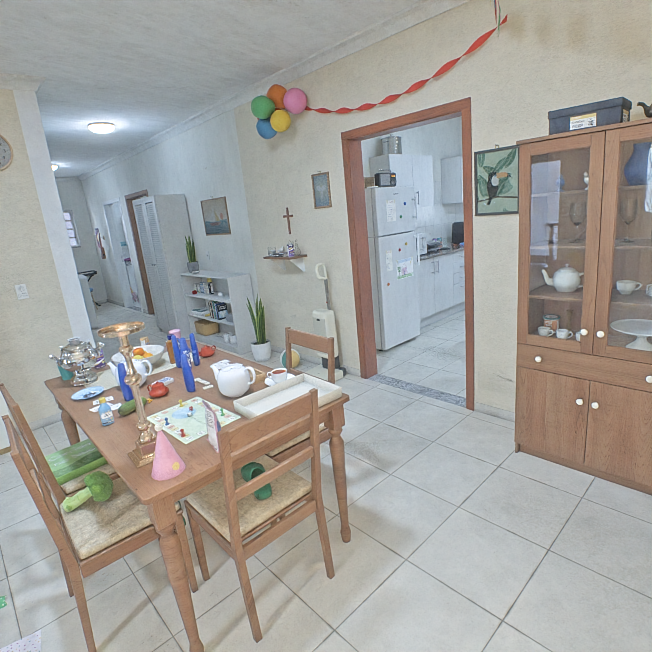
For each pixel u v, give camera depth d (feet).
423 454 8.730
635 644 4.653
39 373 11.461
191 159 17.372
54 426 11.632
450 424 9.791
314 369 13.338
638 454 6.758
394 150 16.035
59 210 11.320
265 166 13.936
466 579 5.738
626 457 6.903
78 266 29.935
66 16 7.689
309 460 8.916
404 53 9.352
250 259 15.949
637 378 6.515
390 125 10.032
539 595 5.386
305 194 12.854
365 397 11.620
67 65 9.952
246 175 14.834
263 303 16.036
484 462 8.261
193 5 7.832
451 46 8.558
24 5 7.140
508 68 7.886
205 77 11.894
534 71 7.582
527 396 7.928
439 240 18.620
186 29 8.791
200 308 18.923
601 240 6.425
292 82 12.095
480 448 8.736
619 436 6.907
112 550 5.110
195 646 4.875
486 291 9.337
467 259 9.437
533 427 7.988
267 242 14.891
